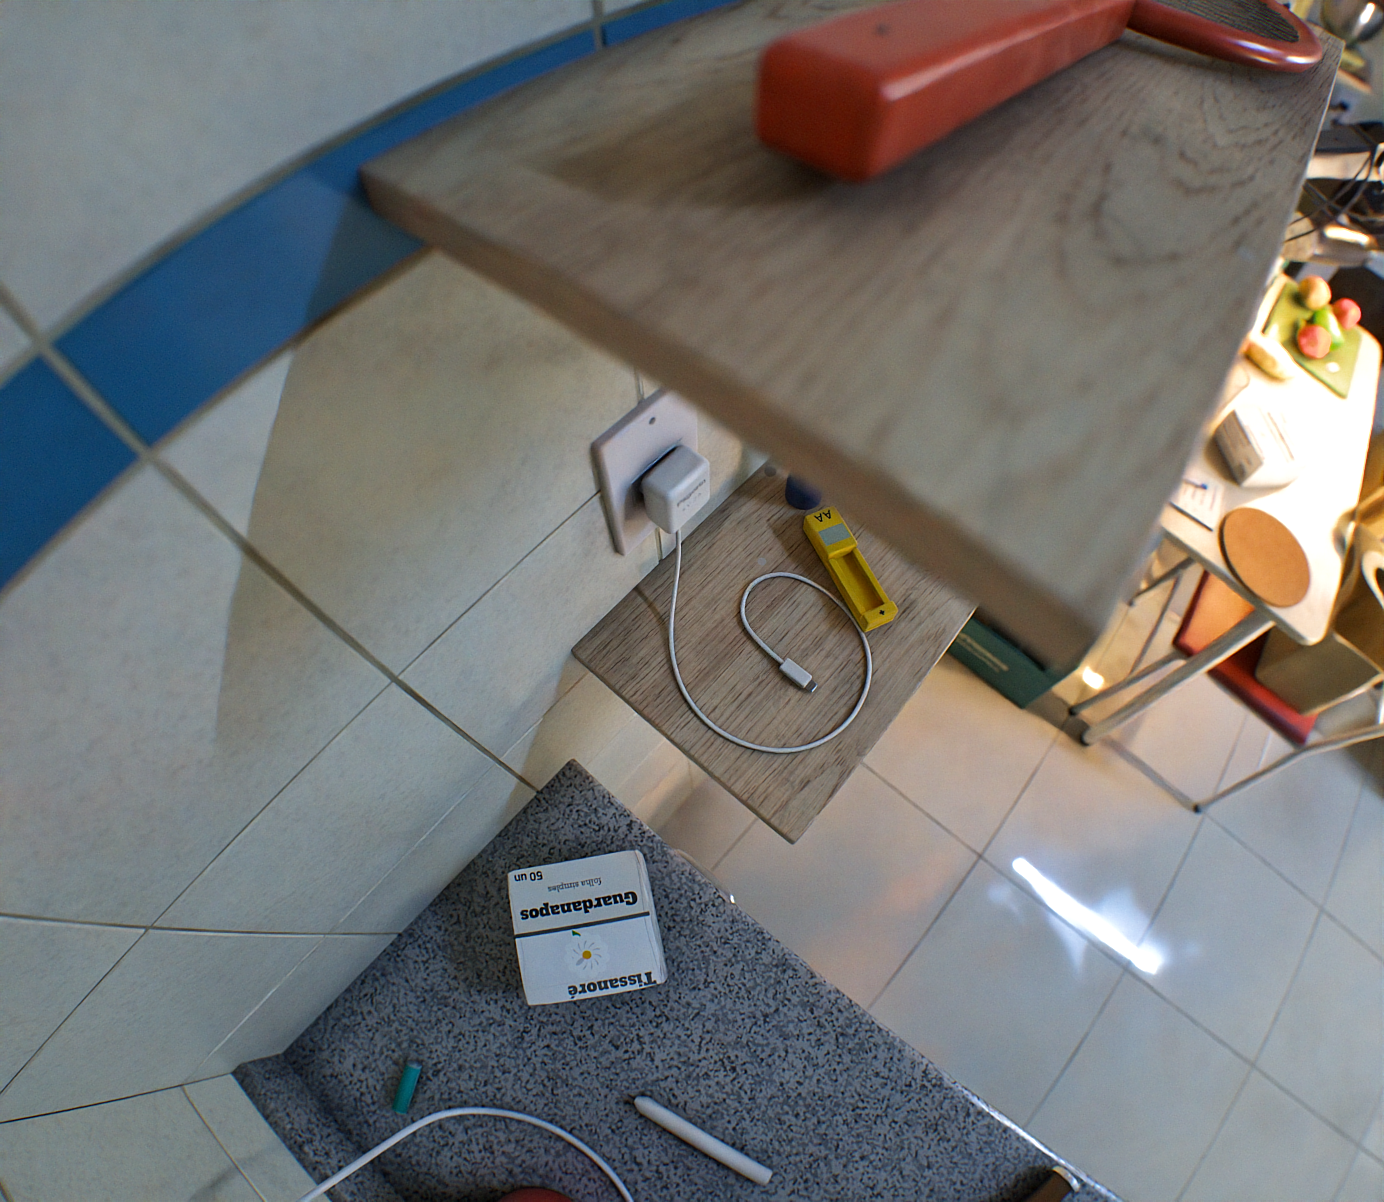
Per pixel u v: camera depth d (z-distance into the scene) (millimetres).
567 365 307
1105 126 186
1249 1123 1089
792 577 533
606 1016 558
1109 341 134
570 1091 525
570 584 445
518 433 310
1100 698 1439
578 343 303
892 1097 522
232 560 218
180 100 118
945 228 151
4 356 118
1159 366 131
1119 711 1359
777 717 485
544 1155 497
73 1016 256
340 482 241
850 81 123
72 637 176
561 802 649
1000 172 165
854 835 1443
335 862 408
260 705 272
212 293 158
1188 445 121
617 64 195
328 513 245
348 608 286
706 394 136
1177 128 191
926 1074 530
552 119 176
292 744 306
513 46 178
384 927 545
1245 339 138
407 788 431
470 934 588
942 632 514
